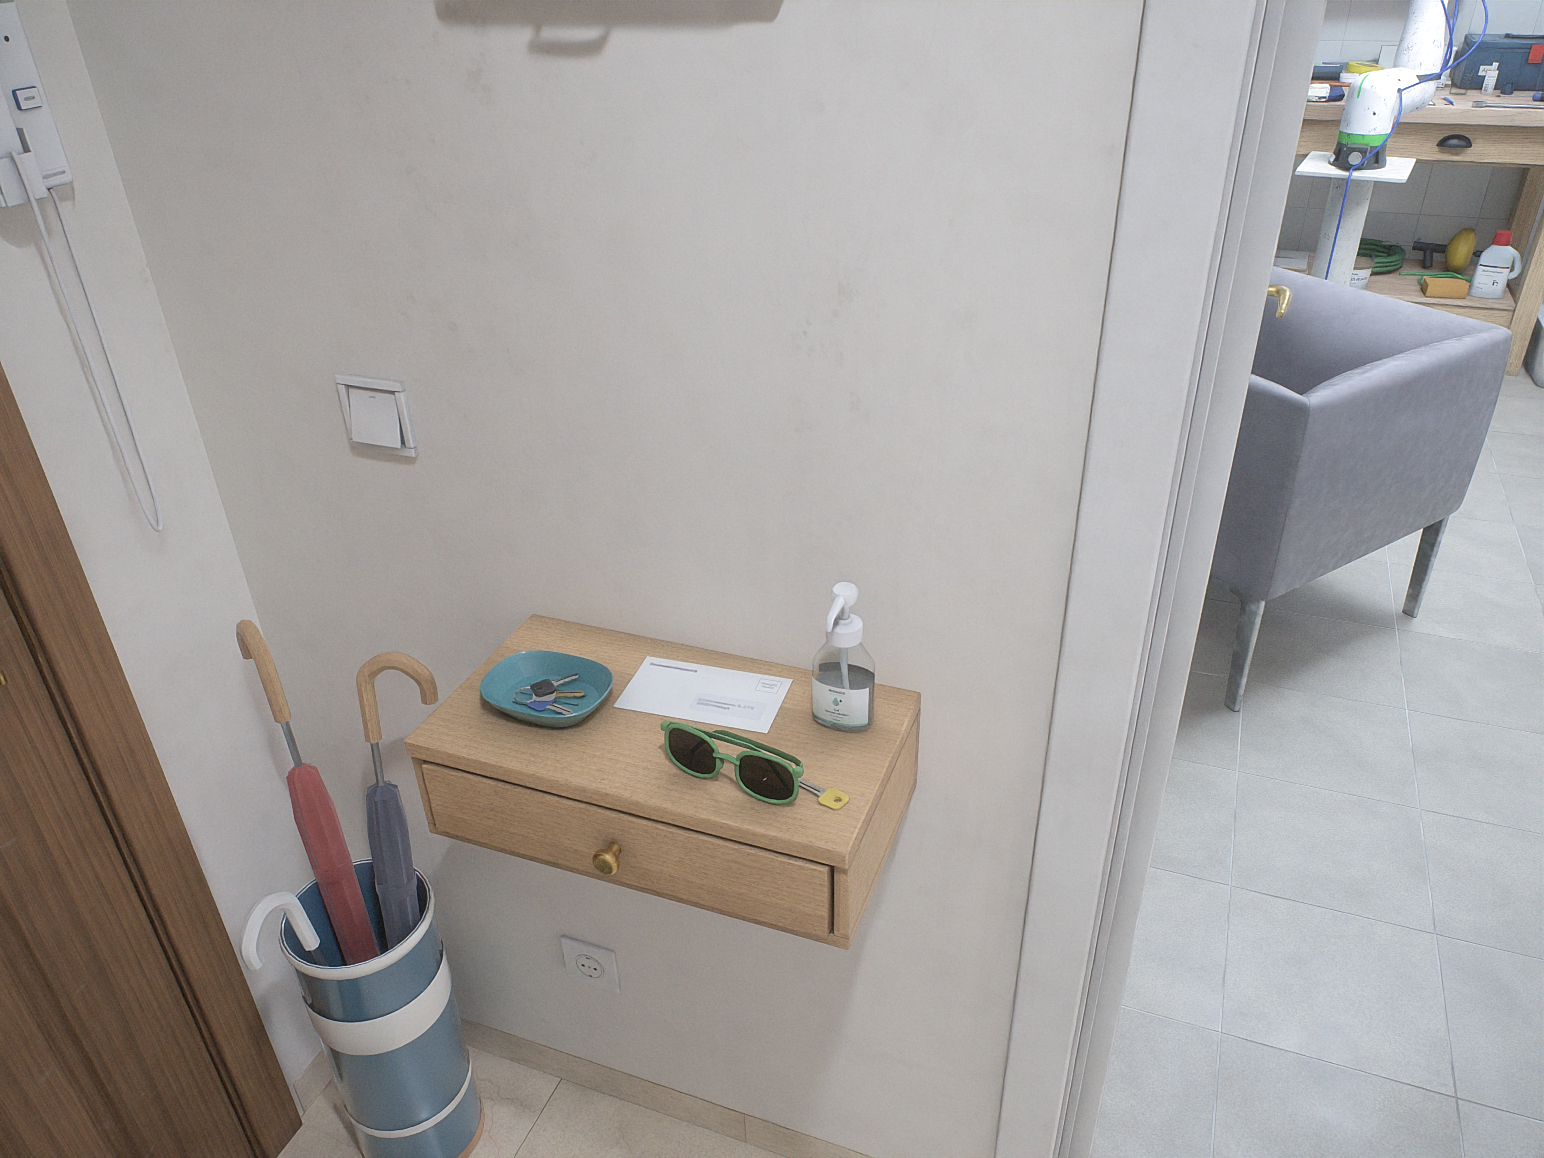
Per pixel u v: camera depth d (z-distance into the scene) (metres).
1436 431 2.397
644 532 1.184
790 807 1.016
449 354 1.159
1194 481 0.980
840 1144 1.610
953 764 1.189
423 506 1.280
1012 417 0.975
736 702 1.145
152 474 1.300
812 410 1.041
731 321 1.026
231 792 1.499
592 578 1.242
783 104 0.912
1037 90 0.840
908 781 1.170
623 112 0.964
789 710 1.133
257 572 1.443
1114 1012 1.441
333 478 1.309
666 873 1.061
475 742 1.105
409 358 1.181
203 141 1.137
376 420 1.226
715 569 1.174
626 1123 1.725
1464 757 2.369
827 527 1.099
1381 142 3.332
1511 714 2.483
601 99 0.965
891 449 1.032
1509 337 2.422
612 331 1.076
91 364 1.145
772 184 0.949
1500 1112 1.701
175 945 1.439
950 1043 1.414
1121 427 0.930
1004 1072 1.405
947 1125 1.499
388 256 1.126
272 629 1.490
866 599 1.125
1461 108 3.703
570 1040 1.730
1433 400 2.341
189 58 1.094
